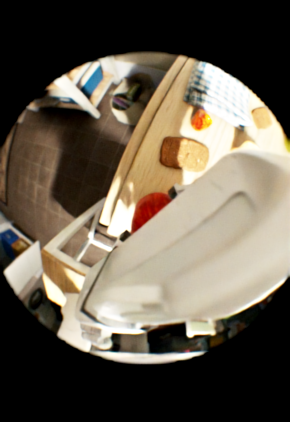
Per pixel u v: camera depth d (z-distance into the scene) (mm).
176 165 159
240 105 108
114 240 1069
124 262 76
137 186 174
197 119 126
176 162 156
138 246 76
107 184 910
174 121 143
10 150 719
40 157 804
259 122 124
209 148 155
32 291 862
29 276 908
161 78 501
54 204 955
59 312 1925
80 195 934
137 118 644
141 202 141
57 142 776
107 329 55
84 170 870
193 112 137
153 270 54
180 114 139
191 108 135
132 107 514
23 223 1027
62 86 268
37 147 768
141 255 67
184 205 67
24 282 788
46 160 819
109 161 855
